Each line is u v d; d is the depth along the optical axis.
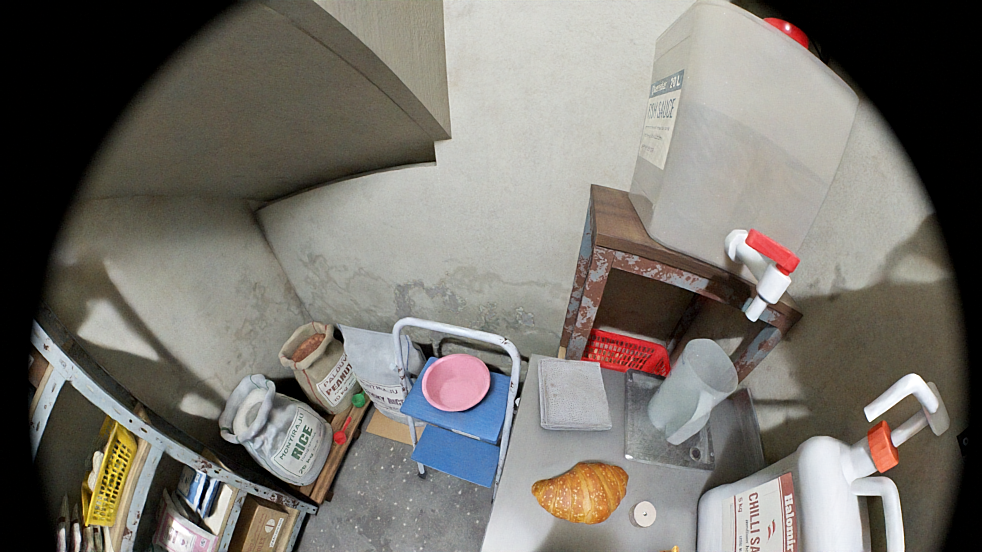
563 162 0.457
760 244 0.147
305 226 0.714
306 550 0.916
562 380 0.418
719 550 0.233
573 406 0.394
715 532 0.253
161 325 0.402
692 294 0.631
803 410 0.239
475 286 0.845
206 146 0.174
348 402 1.258
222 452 0.753
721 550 0.230
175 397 0.506
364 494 1.099
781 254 0.140
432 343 1.164
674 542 0.297
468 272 0.802
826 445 0.126
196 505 0.440
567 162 0.455
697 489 0.337
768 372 0.336
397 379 0.975
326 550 0.932
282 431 0.825
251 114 0.168
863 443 0.087
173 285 0.412
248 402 0.796
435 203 0.614
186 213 0.350
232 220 0.565
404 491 1.118
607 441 0.391
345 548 0.949
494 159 0.485
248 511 0.695
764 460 0.303
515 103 0.356
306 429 0.954
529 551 0.306
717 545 0.240
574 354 0.500
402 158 0.548
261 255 0.780
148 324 0.344
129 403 0.294
